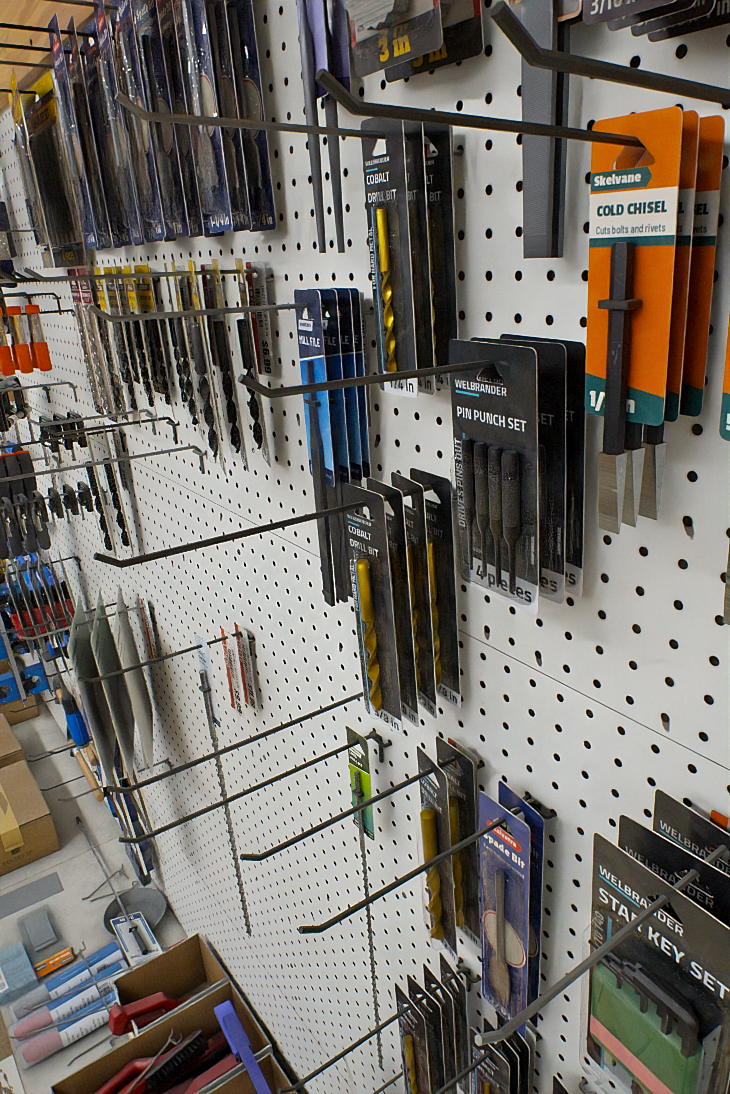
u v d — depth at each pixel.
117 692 1.287
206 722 1.198
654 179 0.317
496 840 0.558
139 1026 1.451
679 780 0.453
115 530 1.347
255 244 0.698
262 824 1.105
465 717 0.619
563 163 0.390
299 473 0.741
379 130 0.446
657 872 0.414
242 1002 1.434
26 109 1.097
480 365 0.402
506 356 0.396
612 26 0.321
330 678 0.812
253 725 1.027
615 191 0.334
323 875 0.962
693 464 0.393
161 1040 1.411
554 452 0.417
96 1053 1.494
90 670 1.262
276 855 1.090
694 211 0.340
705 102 0.339
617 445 0.363
